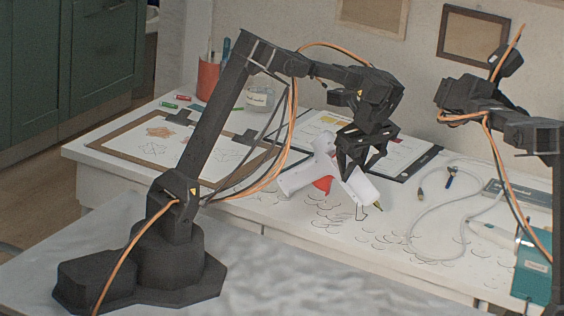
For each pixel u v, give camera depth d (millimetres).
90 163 2547
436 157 2711
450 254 2304
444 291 2250
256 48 2002
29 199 3946
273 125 2785
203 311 2009
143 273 2032
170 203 2010
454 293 2241
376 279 2162
